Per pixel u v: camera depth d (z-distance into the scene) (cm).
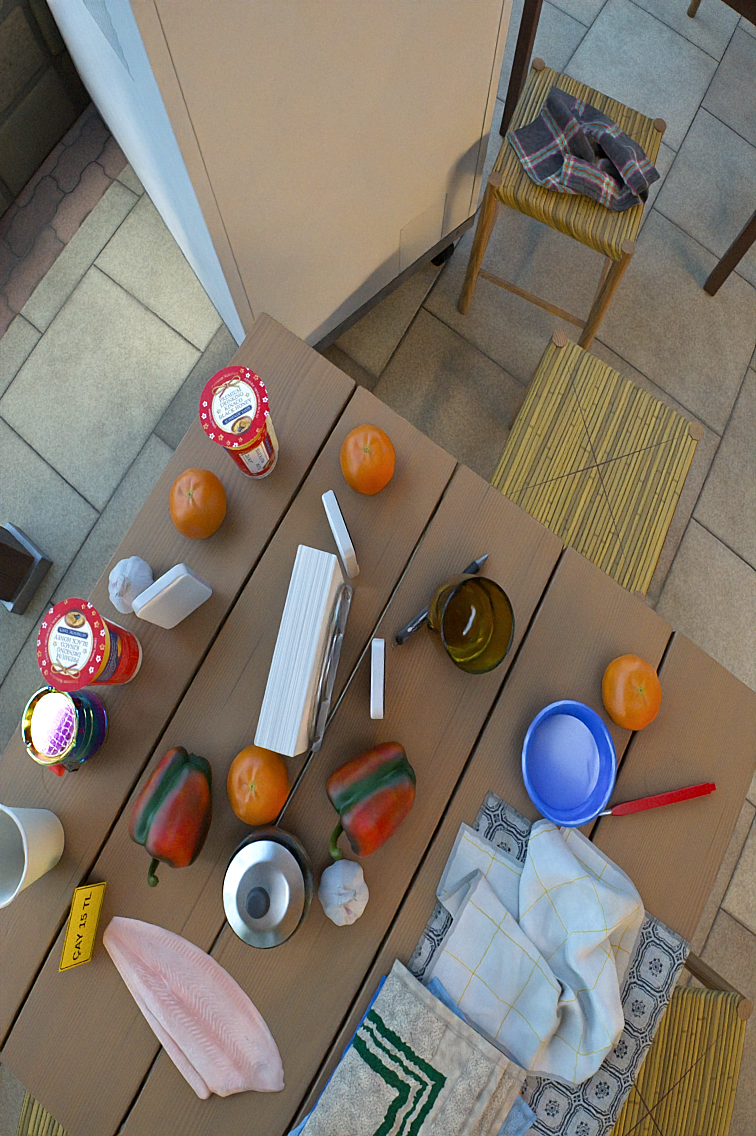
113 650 54.0
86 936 54.7
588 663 63.4
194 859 55.0
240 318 101.3
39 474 131.4
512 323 143.1
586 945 54.6
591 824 60.1
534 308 144.1
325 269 108.9
